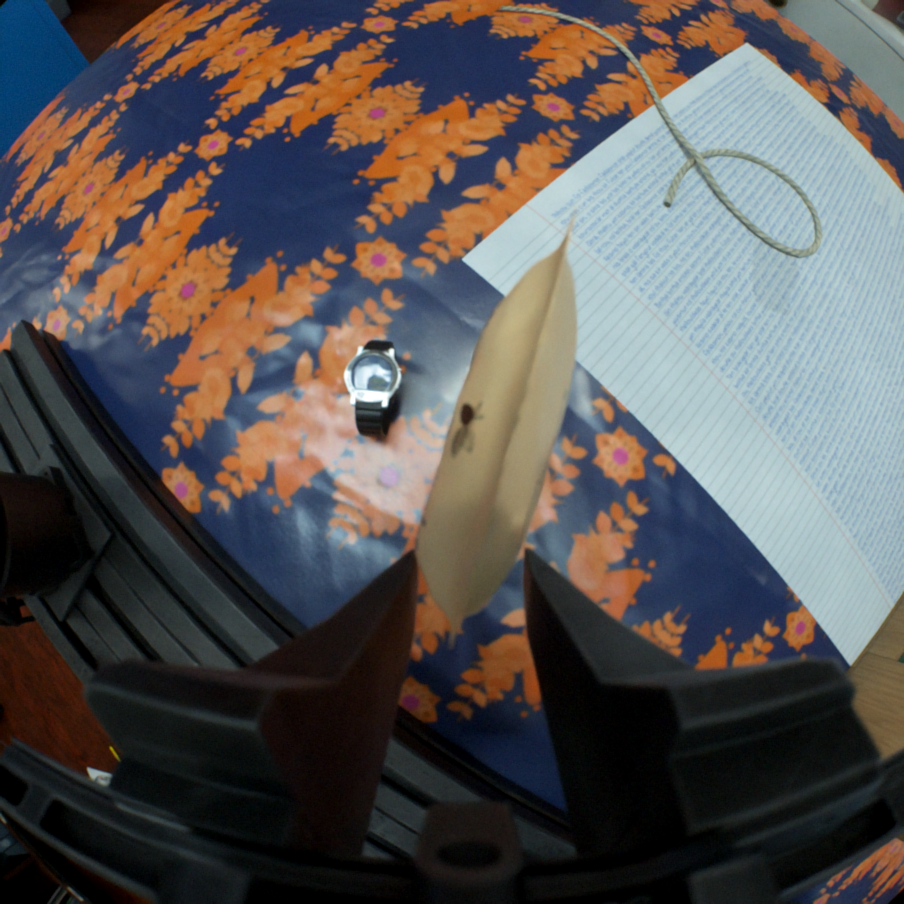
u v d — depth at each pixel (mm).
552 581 102
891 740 153
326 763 60
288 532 245
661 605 243
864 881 200
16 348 215
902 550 248
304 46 290
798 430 257
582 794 71
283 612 234
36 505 165
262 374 256
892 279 275
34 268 264
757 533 249
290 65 287
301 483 249
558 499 250
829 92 305
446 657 239
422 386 256
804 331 265
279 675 67
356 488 249
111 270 263
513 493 91
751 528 249
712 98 290
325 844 55
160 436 250
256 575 242
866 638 240
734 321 264
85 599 198
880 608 242
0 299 261
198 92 284
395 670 97
